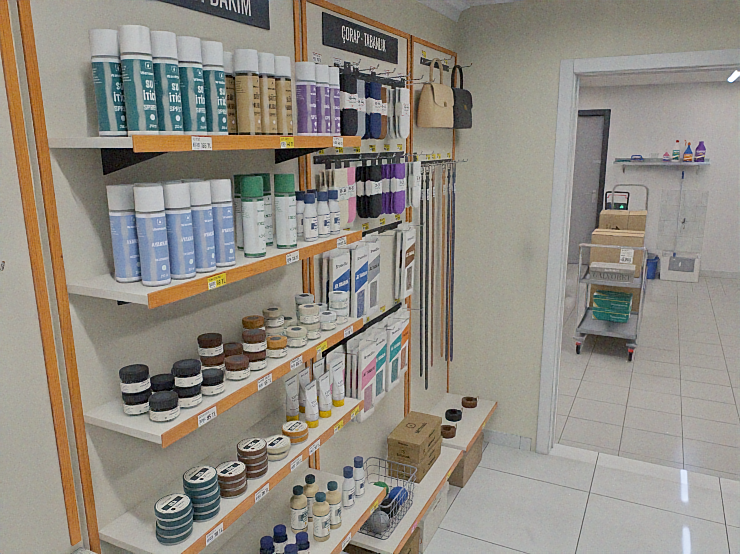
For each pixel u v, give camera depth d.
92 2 1.169
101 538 1.303
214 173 1.531
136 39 1.039
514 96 3.058
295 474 2.041
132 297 1.097
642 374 4.529
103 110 1.097
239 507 1.387
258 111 1.356
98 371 1.266
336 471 2.319
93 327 1.244
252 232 1.403
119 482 1.347
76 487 1.263
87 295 1.152
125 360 1.329
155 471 1.445
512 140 3.109
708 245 7.649
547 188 3.082
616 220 5.488
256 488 1.462
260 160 1.698
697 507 2.893
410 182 2.525
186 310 1.487
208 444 1.613
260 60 1.371
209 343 1.410
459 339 3.483
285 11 1.736
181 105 1.151
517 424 3.434
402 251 2.575
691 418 3.812
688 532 2.711
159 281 1.143
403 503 2.405
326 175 1.945
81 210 1.192
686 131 7.490
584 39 2.860
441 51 2.880
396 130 2.366
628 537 2.680
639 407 3.974
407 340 2.772
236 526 1.764
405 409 2.909
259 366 1.457
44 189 1.108
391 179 2.273
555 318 3.194
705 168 7.483
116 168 1.209
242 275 1.313
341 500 1.919
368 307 2.358
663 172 7.700
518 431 3.440
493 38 3.044
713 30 2.626
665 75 6.510
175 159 1.405
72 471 1.255
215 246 1.302
